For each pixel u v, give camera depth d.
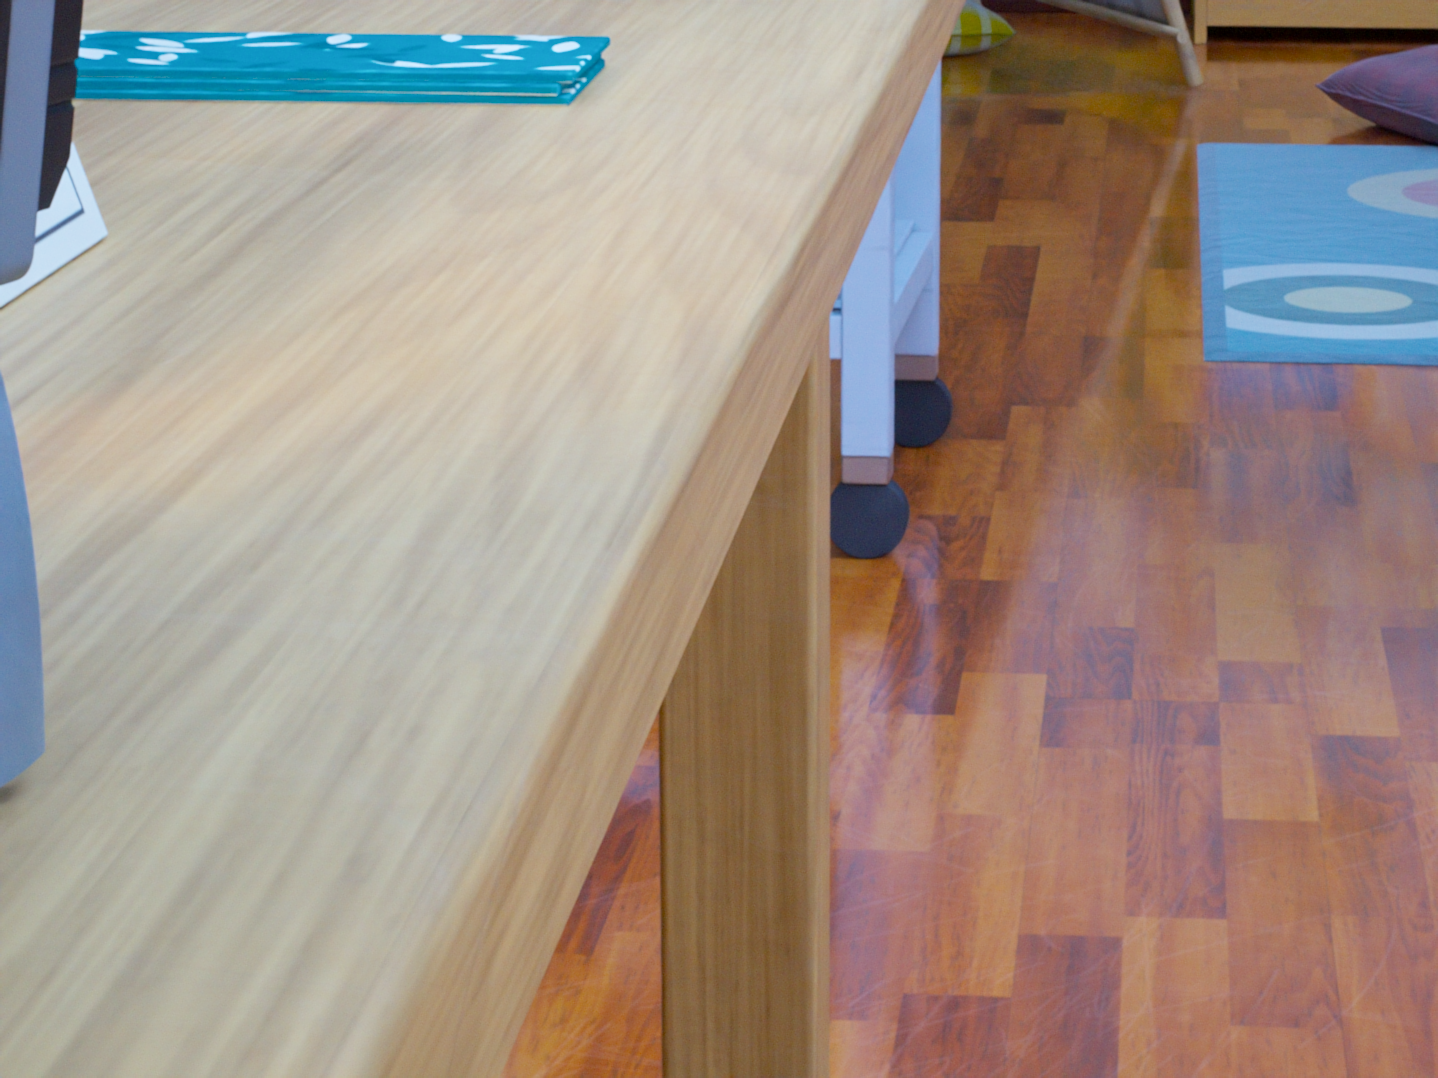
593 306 0.521
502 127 0.673
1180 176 5.093
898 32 0.799
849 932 2.377
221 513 0.413
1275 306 4.227
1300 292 4.303
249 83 0.701
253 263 0.550
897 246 3.423
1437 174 5.073
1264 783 2.656
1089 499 3.422
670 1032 1.099
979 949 2.348
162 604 0.378
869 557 3.224
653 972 2.311
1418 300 4.259
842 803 2.614
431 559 0.394
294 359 0.488
